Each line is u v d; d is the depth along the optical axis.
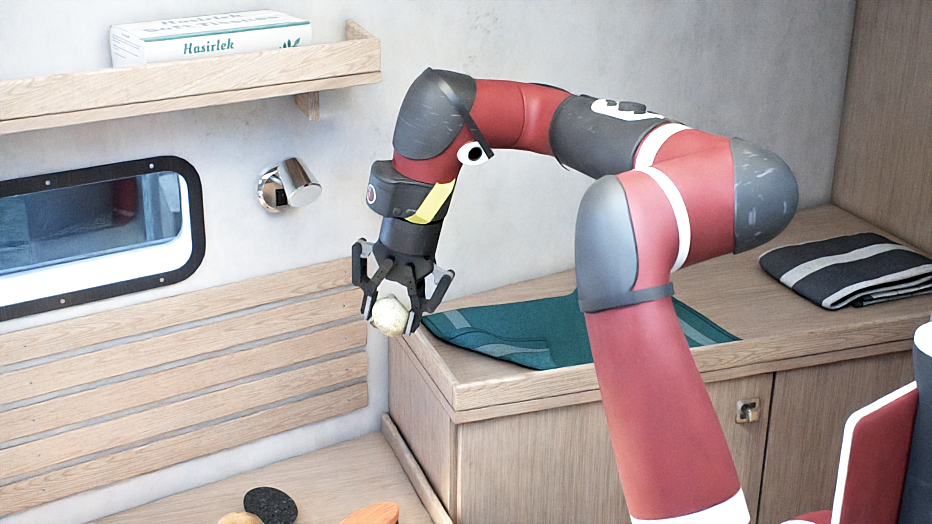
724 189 1.127
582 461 1.784
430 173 1.448
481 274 2.054
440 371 1.710
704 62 2.199
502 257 2.069
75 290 1.642
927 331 1.094
